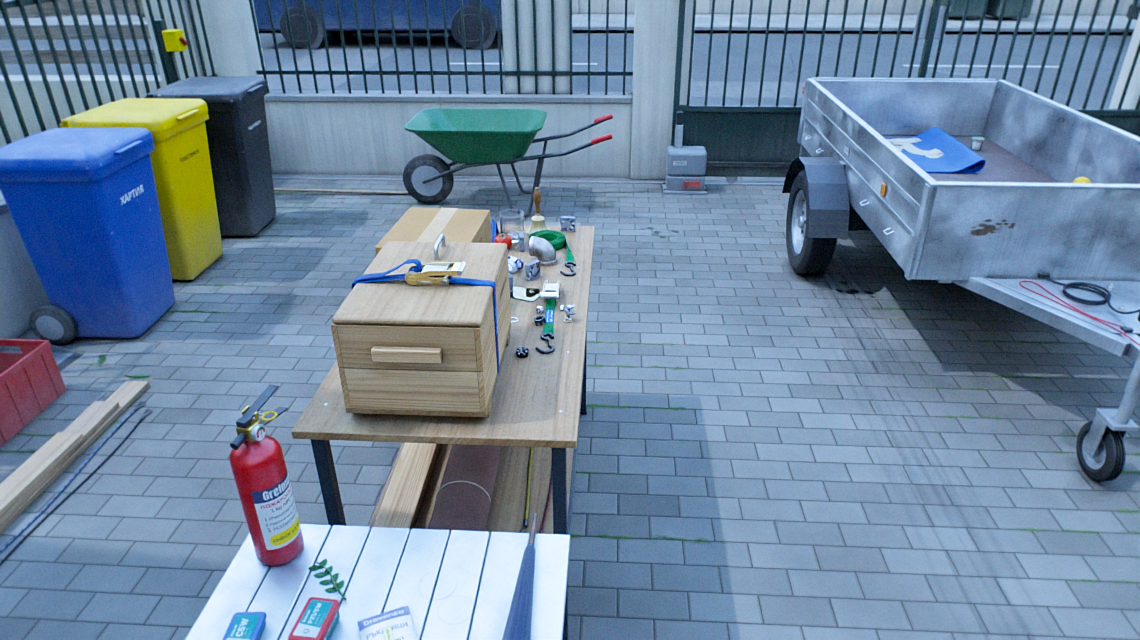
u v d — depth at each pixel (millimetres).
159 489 2510
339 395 1661
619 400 2960
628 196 5134
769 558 2223
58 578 2170
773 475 2555
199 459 2650
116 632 2003
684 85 5130
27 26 3555
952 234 2794
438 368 1497
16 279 3423
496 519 1957
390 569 1292
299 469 2599
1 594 2118
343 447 2706
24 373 2820
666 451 2674
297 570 1291
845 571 2176
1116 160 3357
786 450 2674
